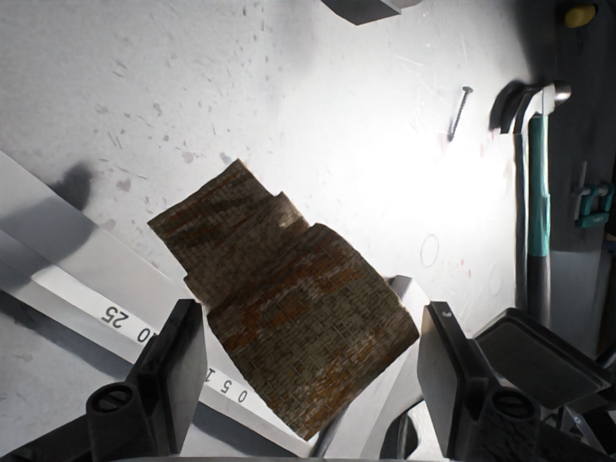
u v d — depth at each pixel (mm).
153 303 203
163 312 207
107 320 190
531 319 158
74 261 178
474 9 387
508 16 435
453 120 384
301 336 128
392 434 377
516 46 456
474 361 115
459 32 374
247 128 235
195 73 210
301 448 282
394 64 317
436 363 130
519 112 437
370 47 296
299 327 129
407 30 323
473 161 420
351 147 295
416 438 398
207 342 225
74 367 188
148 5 191
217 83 219
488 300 484
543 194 498
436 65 355
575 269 713
